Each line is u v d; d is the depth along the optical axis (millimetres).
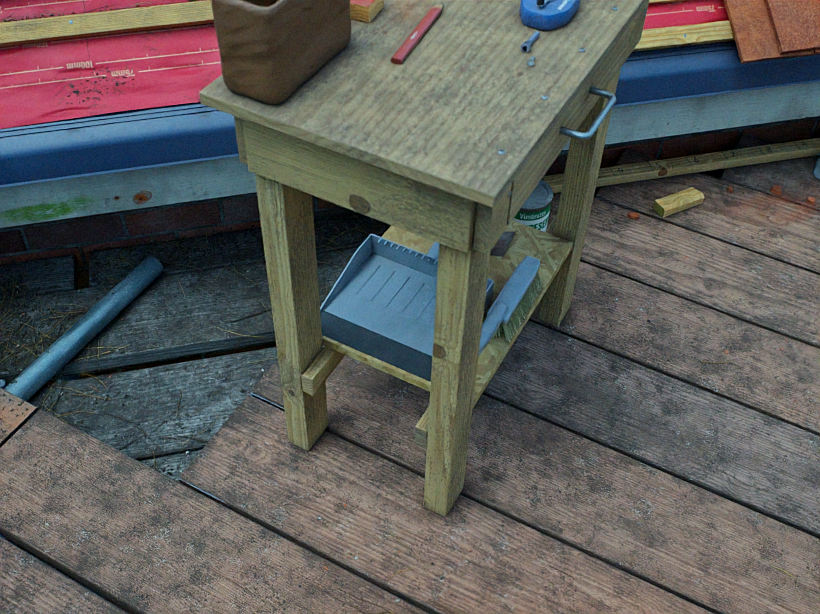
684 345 1873
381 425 1723
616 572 1524
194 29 1760
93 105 1713
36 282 2086
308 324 1471
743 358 1852
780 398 1783
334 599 1483
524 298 1584
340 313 1583
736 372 1826
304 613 1466
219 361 1936
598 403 1767
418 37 1211
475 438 1706
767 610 1482
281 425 1719
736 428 1731
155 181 1796
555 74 1169
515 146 1063
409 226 1142
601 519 1593
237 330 1997
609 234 2102
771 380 1813
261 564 1524
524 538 1565
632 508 1609
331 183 1161
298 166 1171
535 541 1562
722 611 1482
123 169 1743
